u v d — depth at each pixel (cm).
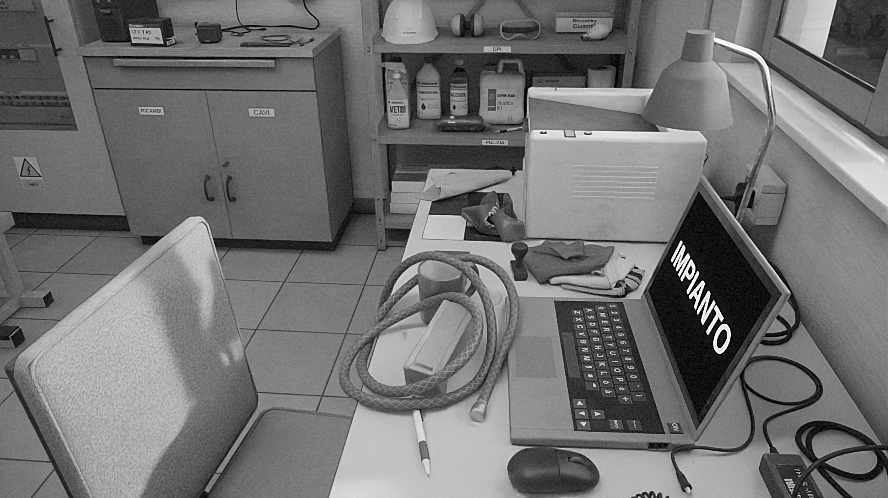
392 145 303.1
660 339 101.3
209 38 251.6
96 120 279.2
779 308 73.9
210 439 114.0
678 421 87.5
